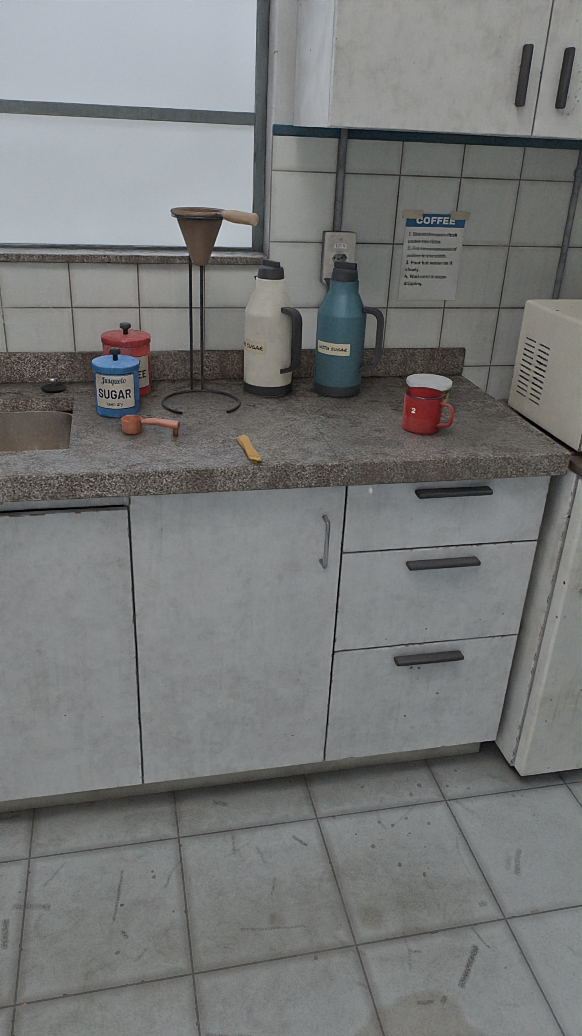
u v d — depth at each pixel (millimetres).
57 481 1359
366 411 1733
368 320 1926
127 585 1520
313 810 1838
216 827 1781
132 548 1487
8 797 1690
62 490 1368
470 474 1531
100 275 1749
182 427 1590
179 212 1512
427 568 1620
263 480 1442
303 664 1699
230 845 1738
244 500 1492
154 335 1833
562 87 1446
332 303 1734
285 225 1785
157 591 1540
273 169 1727
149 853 1709
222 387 1845
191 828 1775
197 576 1544
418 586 1671
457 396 1863
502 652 1806
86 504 1447
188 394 1786
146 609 1553
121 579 1512
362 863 1711
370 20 1348
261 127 1752
